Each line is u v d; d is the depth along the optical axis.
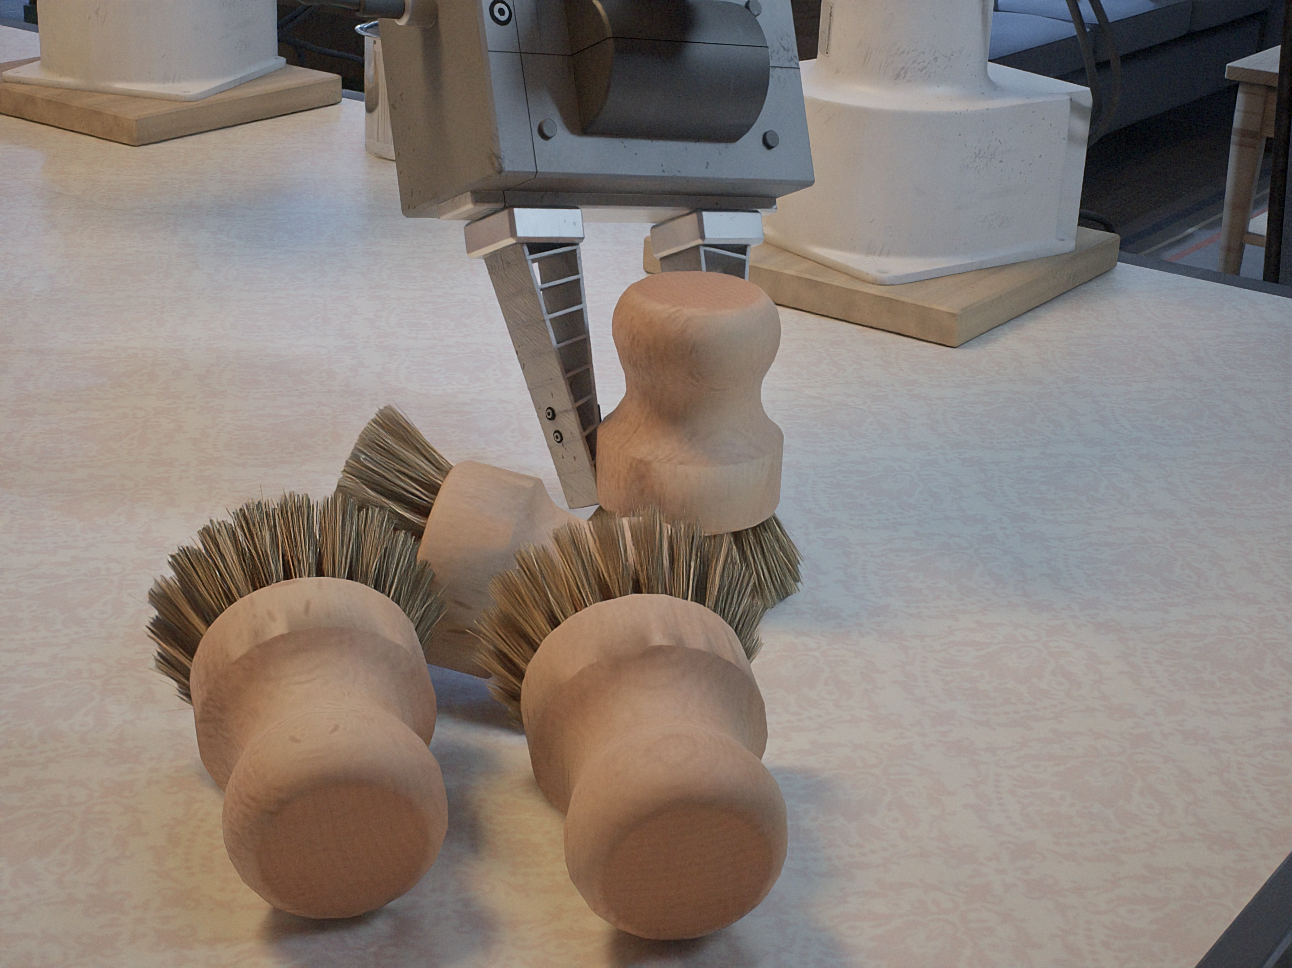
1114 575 0.710
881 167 0.955
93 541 0.701
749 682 0.518
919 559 0.716
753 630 0.558
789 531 0.733
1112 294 1.015
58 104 1.231
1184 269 1.071
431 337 0.912
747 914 0.515
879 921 0.514
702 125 0.687
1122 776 0.585
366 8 0.652
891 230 0.965
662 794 0.472
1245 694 0.634
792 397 0.860
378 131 1.199
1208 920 0.521
